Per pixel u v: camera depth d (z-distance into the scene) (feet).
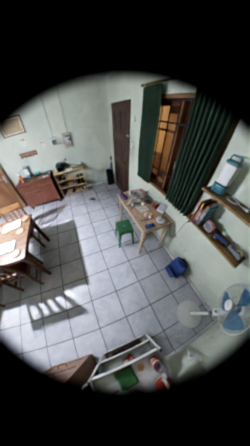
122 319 4.731
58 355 3.692
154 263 6.467
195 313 4.172
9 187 7.889
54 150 7.969
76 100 6.023
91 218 8.745
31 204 9.041
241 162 1.921
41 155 7.804
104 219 8.675
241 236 2.690
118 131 7.191
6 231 4.752
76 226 8.233
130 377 1.991
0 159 6.545
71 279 5.850
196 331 4.269
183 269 4.980
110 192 11.015
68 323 4.541
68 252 6.883
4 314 4.442
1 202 8.430
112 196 10.577
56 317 4.660
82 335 4.271
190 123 2.640
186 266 5.133
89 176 10.957
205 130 2.335
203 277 4.559
